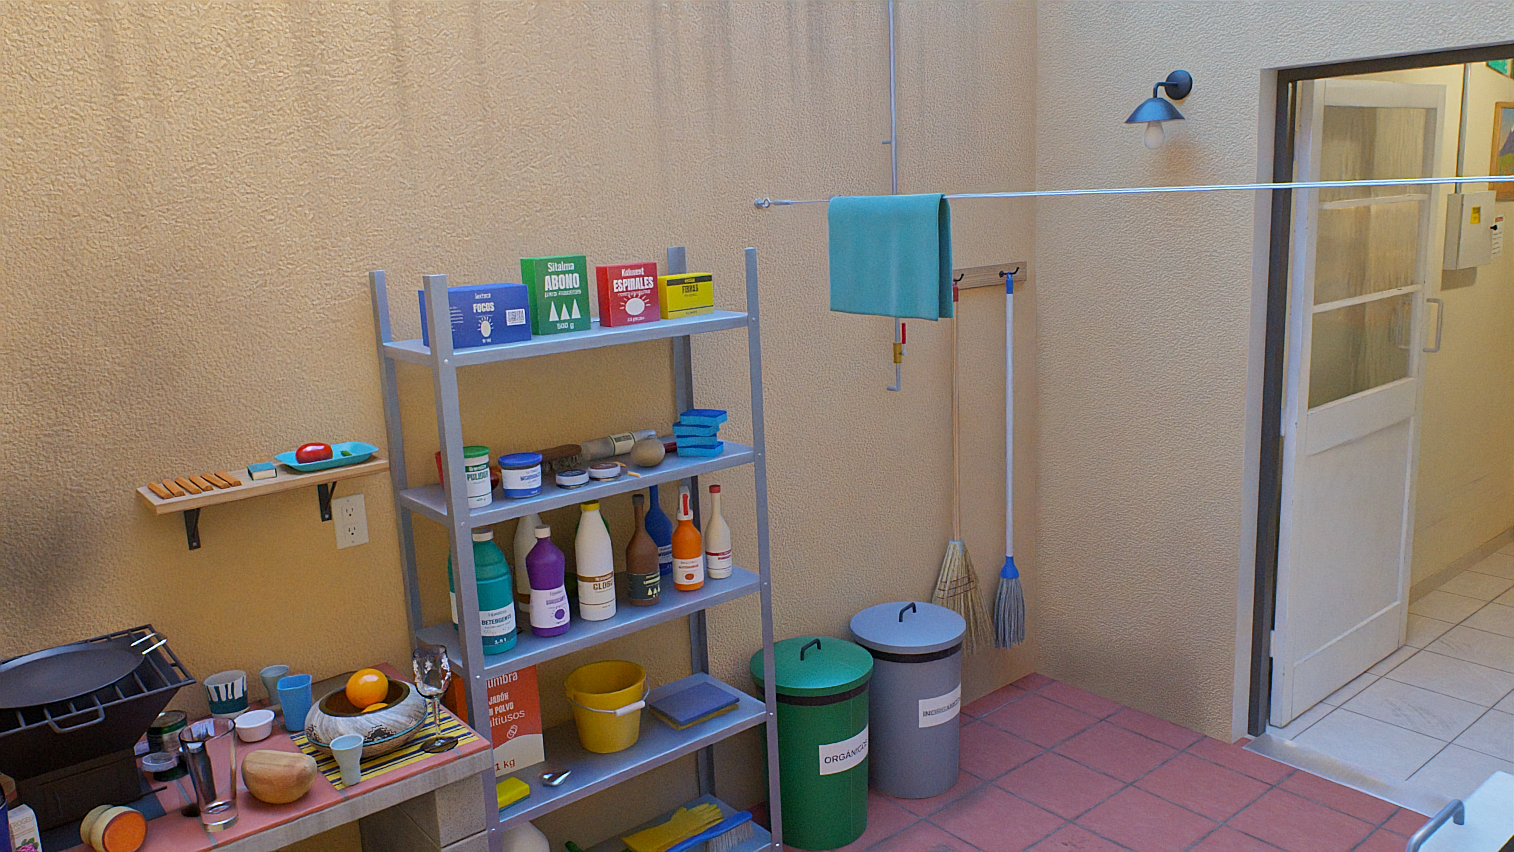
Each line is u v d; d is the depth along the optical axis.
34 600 2.148
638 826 3.113
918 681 3.320
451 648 2.514
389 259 2.498
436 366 2.249
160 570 2.282
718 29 2.976
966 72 3.600
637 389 2.958
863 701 3.147
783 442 3.305
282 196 2.339
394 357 2.429
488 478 2.401
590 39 2.742
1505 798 1.593
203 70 2.216
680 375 3.020
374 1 2.407
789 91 3.154
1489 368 4.984
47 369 2.114
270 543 2.412
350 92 2.399
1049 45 3.765
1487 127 4.622
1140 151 3.567
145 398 2.225
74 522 2.174
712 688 3.017
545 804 2.536
